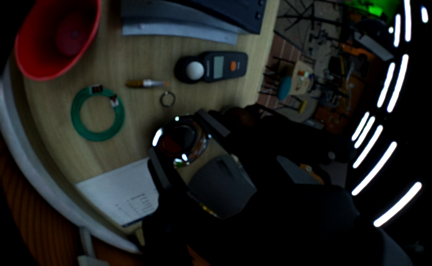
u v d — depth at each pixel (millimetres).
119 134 206
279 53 1838
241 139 71
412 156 652
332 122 6398
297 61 1506
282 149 83
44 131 81
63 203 86
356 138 4578
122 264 190
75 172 152
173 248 58
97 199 211
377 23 535
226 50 271
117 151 216
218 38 238
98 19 53
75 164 150
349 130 5659
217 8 130
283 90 1453
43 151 78
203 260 1436
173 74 226
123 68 158
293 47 2011
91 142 167
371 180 1681
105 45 118
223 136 77
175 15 144
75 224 107
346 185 2914
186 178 423
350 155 50
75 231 103
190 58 205
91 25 80
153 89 215
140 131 237
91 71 121
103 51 120
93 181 192
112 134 193
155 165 76
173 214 55
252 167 57
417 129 640
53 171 96
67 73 90
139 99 205
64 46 64
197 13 136
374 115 3131
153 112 238
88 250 90
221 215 388
